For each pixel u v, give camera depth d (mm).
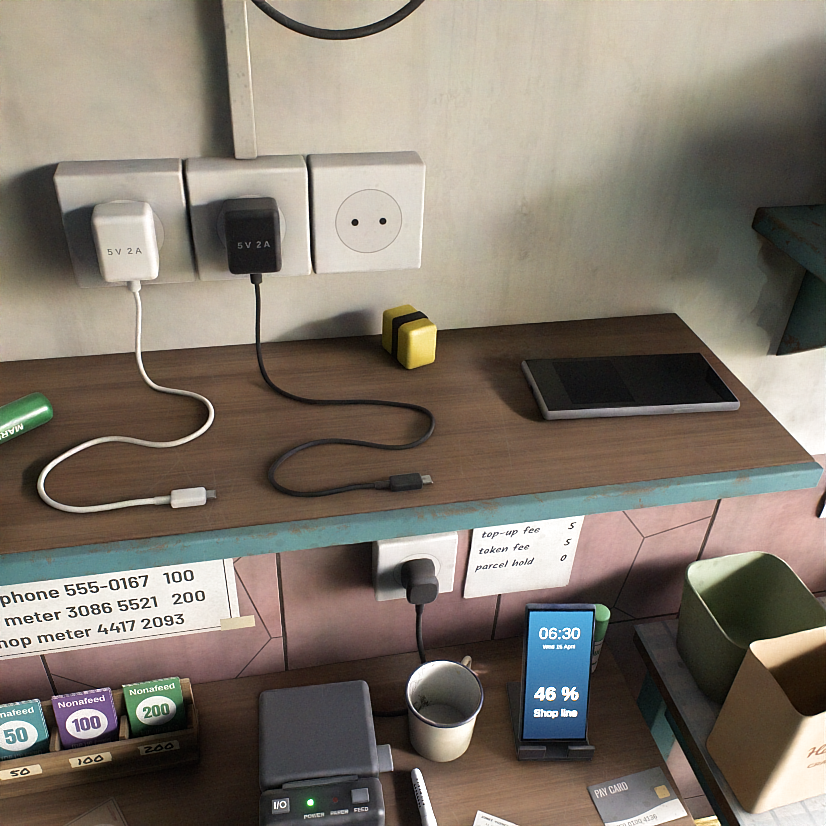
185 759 834
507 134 618
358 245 612
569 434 591
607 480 551
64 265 607
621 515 905
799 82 643
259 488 531
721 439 594
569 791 831
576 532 900
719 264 730
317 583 868
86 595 804
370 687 921
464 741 839
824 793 835
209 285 641
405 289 679
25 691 873
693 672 940
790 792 811
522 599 956
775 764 764
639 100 624
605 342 700
